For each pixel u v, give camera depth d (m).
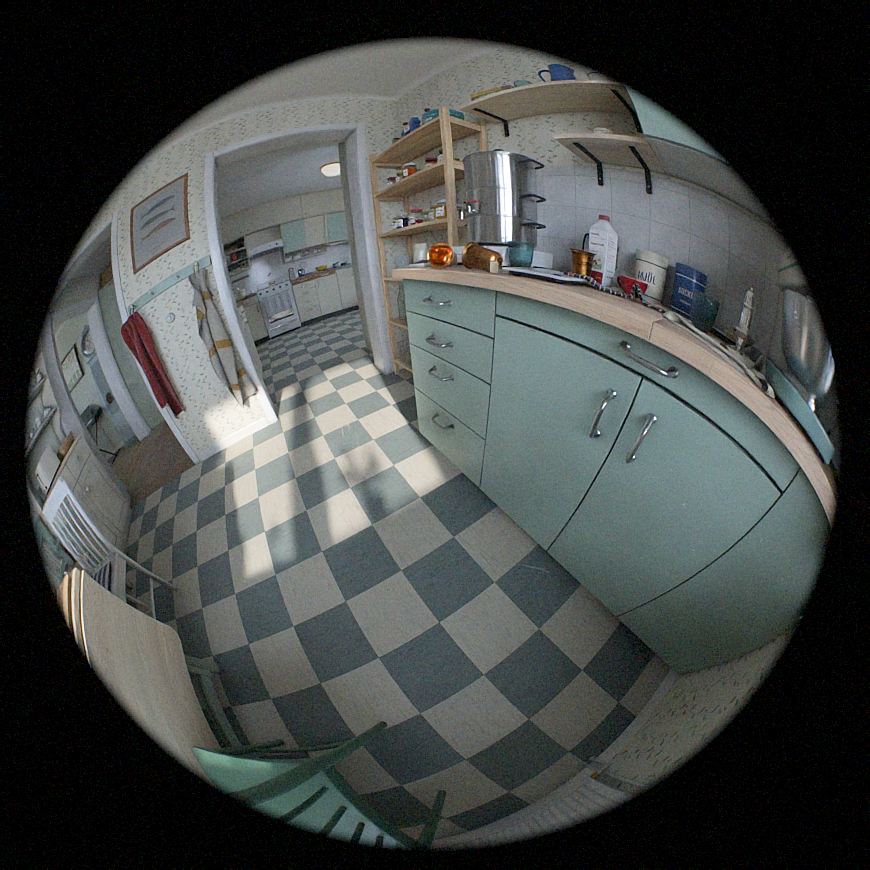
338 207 2.832
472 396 0.805
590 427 0.482
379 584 0.852
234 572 0.836
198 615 0.630
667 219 0.310
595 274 0.536
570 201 0.552
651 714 0.231
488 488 0.973
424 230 1.161
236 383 1.250
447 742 0.394
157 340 0.809
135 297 0.533
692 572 0.309
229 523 1.033
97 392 1.063
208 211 0.568
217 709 0.261
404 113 0.608
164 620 0.529
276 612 0.733
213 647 0.540
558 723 0.386
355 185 1.035
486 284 0.490
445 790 0.216
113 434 1.573
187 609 0.631
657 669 0.403
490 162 0.415
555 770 0.215
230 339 1.117
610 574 0.558
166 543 0.874
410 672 0.604
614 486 0.476
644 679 0.397
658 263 0.395
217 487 1.218
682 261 0.365
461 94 0.332
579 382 0.461
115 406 1.400
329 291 3.656
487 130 0.500
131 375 1.399
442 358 0.849
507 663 0.603
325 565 0.906
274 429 1.610
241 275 2.907
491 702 0.501
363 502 1.138
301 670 0.571
